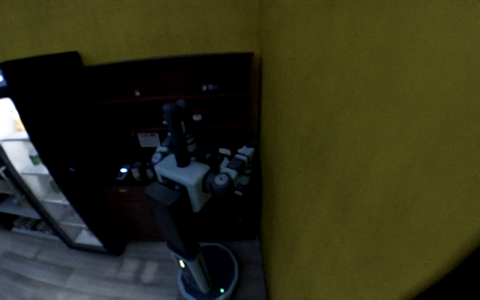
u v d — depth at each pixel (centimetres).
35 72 83.4
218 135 158.2
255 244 172.3
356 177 26.3
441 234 12.2
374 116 22.1
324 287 34.8
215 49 128.0
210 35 123.2
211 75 133.6
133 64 125.7
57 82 100.5
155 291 129.2
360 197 25.2
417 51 14.7
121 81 130.9
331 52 32.0
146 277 139.1
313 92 41.7
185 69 130.4
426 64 13.9
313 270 41.6
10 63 67.3
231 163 85.7
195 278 99.0
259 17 118.9
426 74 14.1
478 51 9.0
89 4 105.0
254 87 143.1
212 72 132.6
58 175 99.7
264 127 122.0
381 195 20.8
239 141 162.2
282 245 76.5
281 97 72.7
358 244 24.8
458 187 11.2
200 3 112.7
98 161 141.3
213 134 157.5
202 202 79.6
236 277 124.7
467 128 10.5
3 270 112.5
